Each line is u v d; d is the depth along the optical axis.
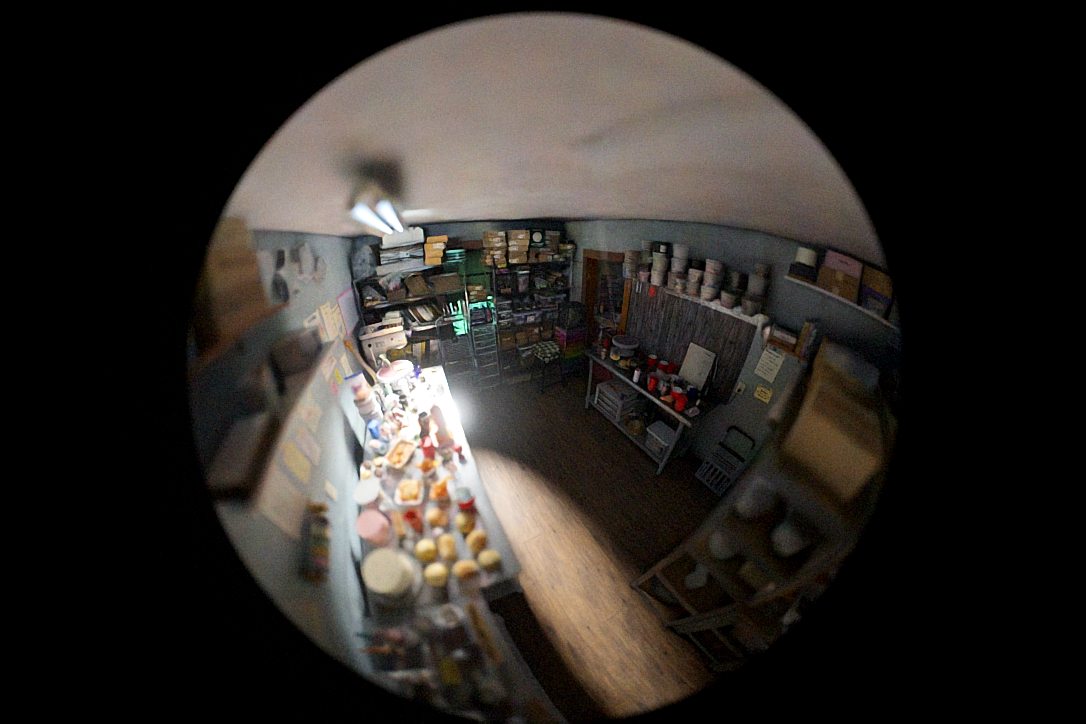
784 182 0.363
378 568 0.687
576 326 3.494
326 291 1.393
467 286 2.958
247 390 0.399
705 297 1.603
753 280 1.330
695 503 1.930
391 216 0.738
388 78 0.142
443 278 2.579
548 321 3.888
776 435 0.596
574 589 1.372
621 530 1.794
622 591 1.324
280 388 0.589
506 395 3.551
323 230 1.159
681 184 0.745
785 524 0.497
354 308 2.106
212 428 0.265
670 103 0.237
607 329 3.700
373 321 2.380
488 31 0.098
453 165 0.635
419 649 0.477
